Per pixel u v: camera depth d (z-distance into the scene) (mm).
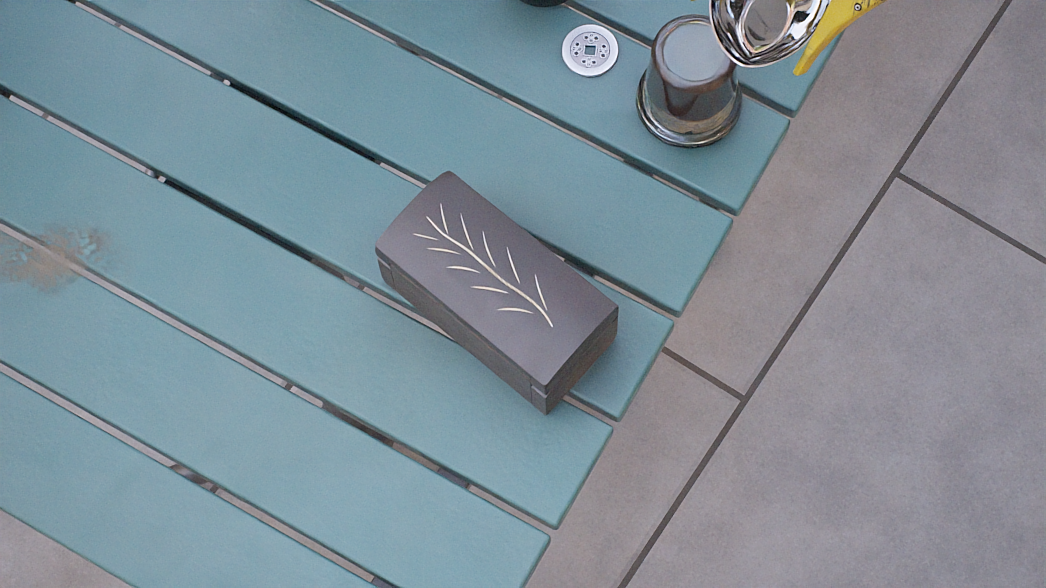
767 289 2228
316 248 1487
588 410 2191
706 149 1503
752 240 2246
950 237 2241
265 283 1480
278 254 1486
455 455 1436
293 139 1515
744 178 1495
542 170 1501
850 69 2308
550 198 1494
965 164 2268
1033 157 2268
